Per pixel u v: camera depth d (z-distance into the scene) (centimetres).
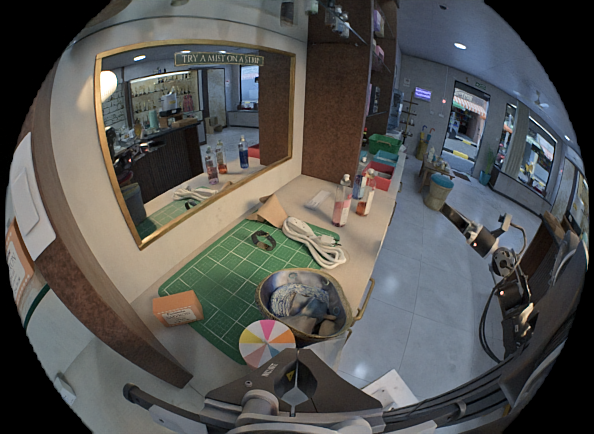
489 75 199.8
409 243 191.6
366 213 70.0
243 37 39.3
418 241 194.4
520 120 206.3
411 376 91.4
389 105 130.9
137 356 16.8
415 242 193.0
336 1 45.2
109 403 16.2
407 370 95.2
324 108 75.8
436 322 120.4
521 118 205.3
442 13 86.5
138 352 17.0
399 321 124.6
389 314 129.8
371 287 60.4
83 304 10.5
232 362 31.9
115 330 14.0
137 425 15.4
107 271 31.4
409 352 105.1
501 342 91.2
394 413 34.3
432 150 266.1
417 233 205.1
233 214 65.7
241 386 8.7
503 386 7.3
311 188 87.0
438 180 226.4
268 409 6.2
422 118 400.8
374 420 6.0
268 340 22.6
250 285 46.6
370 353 107.6
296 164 91.6
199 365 30.4
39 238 5.7
